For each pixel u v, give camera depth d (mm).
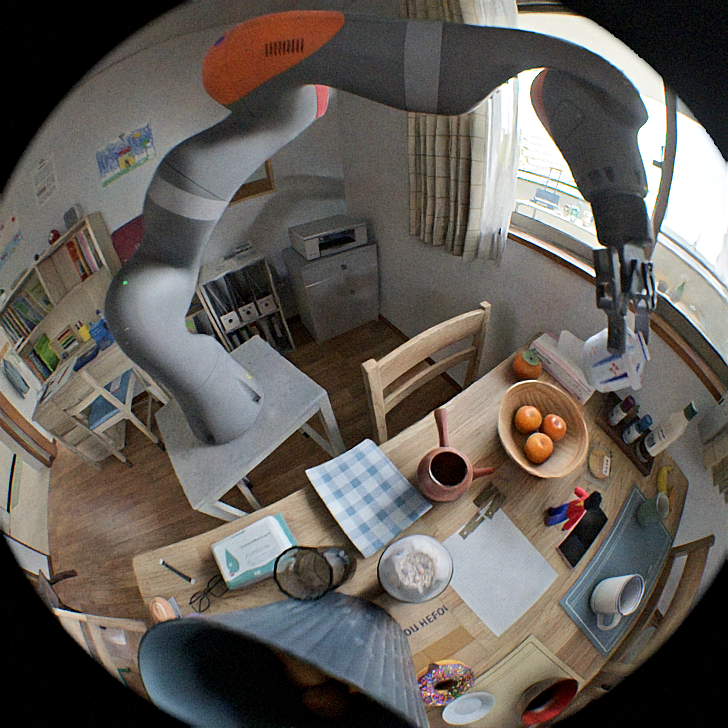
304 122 235
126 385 1015
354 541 360
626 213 118
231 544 313
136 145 540
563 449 427
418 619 256
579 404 520
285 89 146
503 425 483
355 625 149
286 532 358
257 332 1546
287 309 1896
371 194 1289
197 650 85
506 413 502
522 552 314
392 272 1518
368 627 155
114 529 741
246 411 541
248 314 1400
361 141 1079
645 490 305
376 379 539
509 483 417
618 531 269
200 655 83
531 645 166
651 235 109
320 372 1612
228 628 77
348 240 1384
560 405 485
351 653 92
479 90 121
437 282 1205
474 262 939
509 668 140
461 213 734
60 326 722
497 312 955
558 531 324
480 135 488
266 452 540
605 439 436
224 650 117
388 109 788
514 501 390
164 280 297
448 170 697
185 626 84
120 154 504
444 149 634
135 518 844
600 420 455
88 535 616
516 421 479
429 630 237
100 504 822
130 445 1192
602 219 148
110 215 694
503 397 490
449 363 731
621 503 313
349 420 1361
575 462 372
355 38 85
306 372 1618
